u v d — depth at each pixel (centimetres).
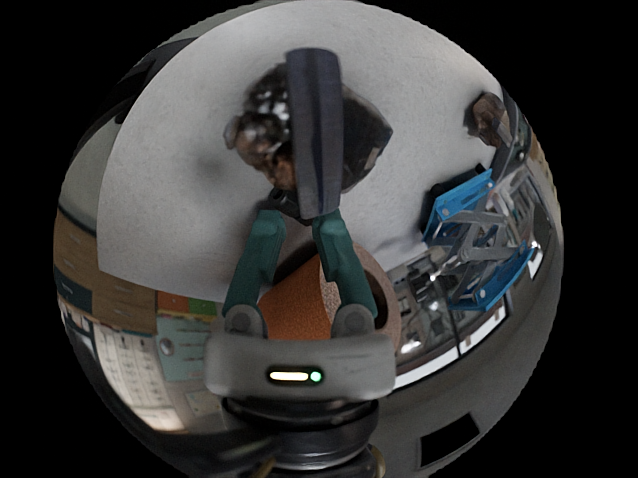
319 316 13.9
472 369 91.0
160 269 14.6
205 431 72.7
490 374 50.7
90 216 35.8
